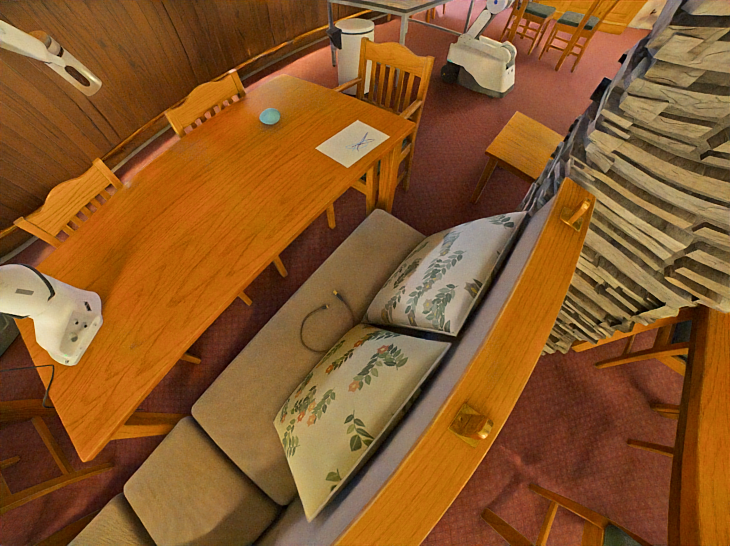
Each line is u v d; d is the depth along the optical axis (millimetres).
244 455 767
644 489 984
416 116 1224
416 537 290
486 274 613
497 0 1612
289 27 2490
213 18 1879
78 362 589
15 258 1635
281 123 946
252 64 2482
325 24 2792
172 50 1810
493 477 1064
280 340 914
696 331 638
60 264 724
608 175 502
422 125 2036
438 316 593
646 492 980
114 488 1032
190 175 852
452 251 704
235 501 699
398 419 504
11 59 1282
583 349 1229
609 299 720
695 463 467
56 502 1008
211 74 2232
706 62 322
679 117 374
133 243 744
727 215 412
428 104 2168
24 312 475
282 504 714
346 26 1706
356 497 402
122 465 1078
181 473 724
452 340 615
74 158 1702
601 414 1137
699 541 419
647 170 452
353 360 640
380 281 994
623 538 615
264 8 2140
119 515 669
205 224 760
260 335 933
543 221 563
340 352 723
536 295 427
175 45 1802
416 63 1036
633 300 675
